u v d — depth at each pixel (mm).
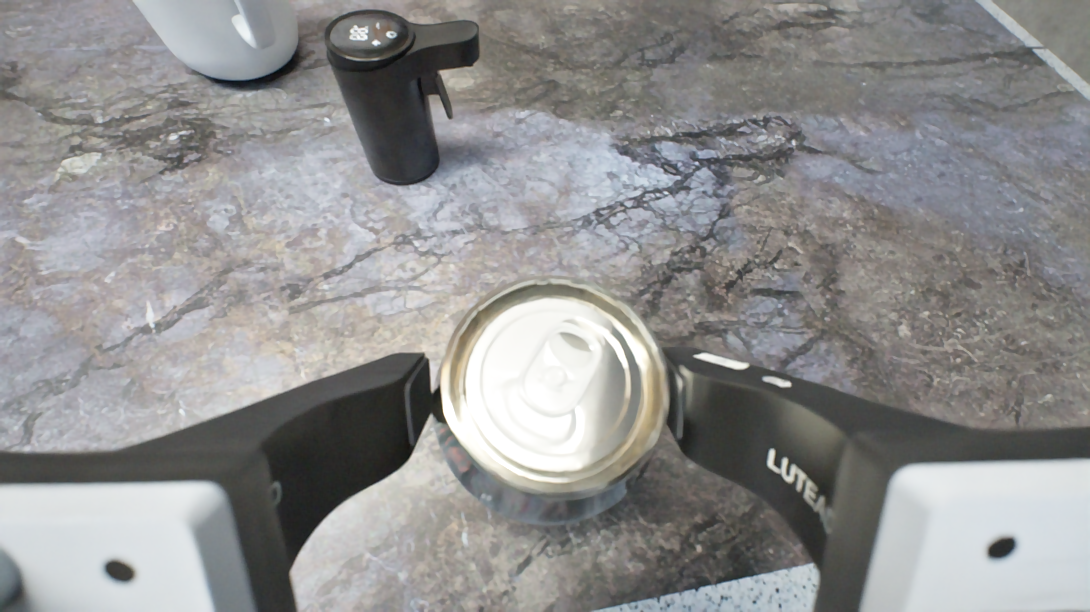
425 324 206
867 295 235
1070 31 725
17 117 247
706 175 269
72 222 217
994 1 825
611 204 251
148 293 202
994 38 383
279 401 77
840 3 391
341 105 273
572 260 230
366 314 206
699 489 180
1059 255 261
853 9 387
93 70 271
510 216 241
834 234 254
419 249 226
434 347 200
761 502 179
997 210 276
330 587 154
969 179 288
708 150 281
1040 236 267
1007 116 327
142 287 203
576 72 309
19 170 230
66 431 171
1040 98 343
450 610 153
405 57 184
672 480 180
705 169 272
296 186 239
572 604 157
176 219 223
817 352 215
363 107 198
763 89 318
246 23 216
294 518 70
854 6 390
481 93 290
